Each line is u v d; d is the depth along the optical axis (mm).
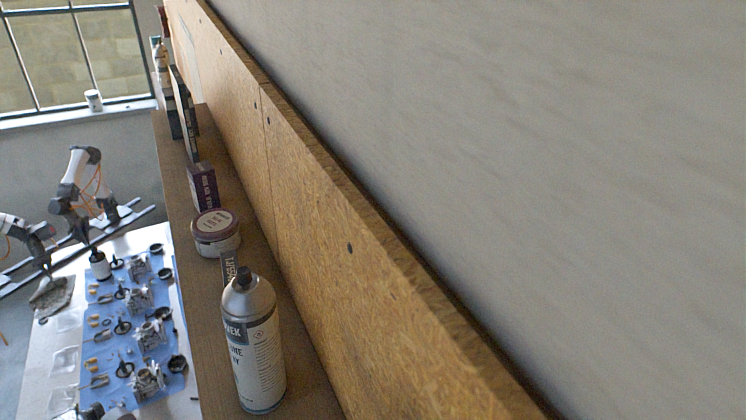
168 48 3368
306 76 547
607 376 215
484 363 261
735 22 139
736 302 156
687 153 160
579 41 191
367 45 377
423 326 308
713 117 150
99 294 2099
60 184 2127
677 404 184
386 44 347
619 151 185
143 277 2199
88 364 1774
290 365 641
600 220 200
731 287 156
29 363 1785
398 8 319
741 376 159
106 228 2467
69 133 3305
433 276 344
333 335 547
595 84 188
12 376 2807
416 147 337
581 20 188
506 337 283
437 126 305
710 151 153
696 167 159
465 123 276
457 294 327
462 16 257
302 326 700
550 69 208
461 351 268
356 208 389
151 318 1988
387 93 362
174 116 1189
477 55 253
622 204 188
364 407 487
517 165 242
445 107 292
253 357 527
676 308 176
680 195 166
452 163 298
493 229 272
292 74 601
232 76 844
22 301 3320
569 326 231
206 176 911
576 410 239
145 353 1836
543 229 234
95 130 3377
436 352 298
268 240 862
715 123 150
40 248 2034
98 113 3321
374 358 420
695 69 152
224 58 889
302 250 606
